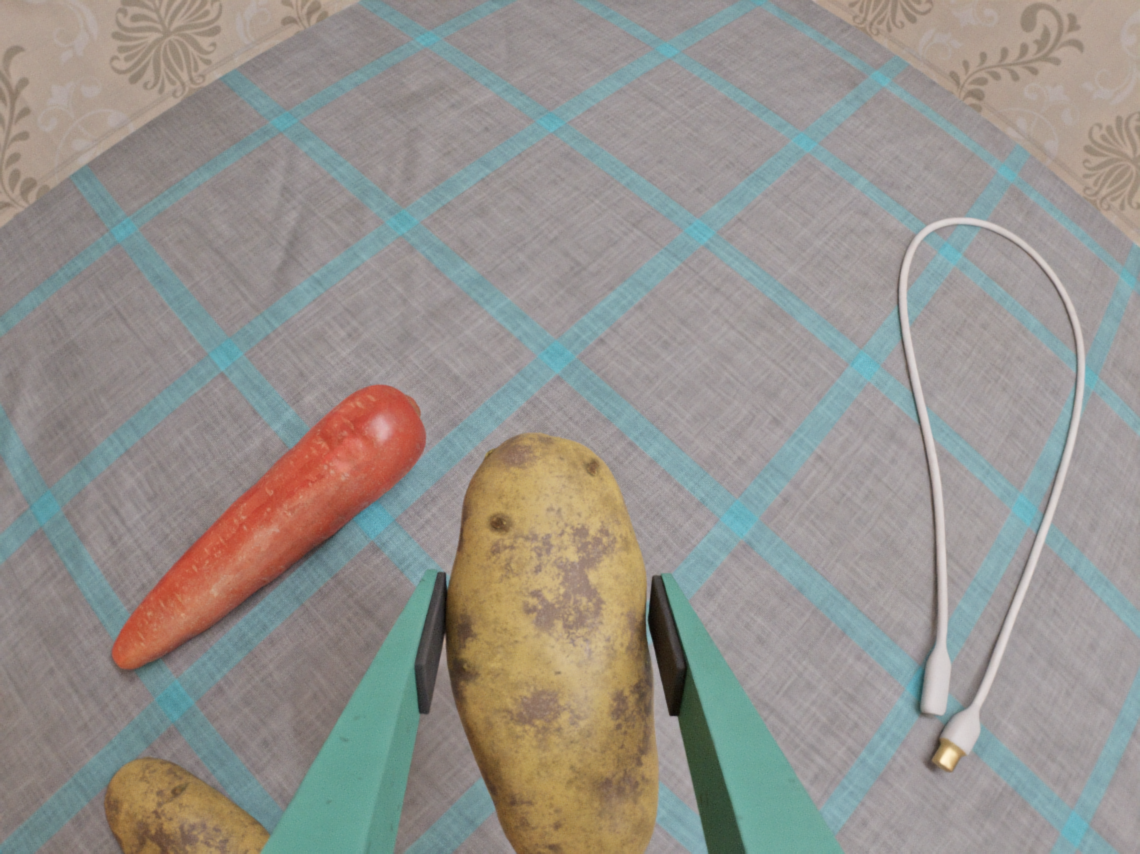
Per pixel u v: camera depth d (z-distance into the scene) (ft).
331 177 1.124
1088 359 1.108
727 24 1.393
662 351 1.031
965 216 1.217
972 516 0.961
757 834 0.265
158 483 0.887
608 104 1.245
